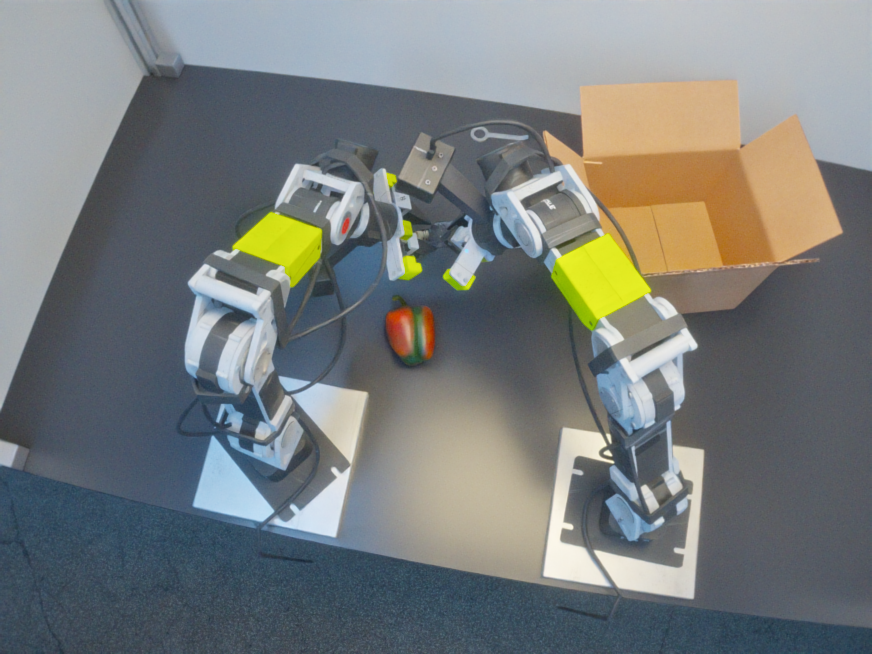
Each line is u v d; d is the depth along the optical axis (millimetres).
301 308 726
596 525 913
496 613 1563
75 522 1634
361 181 773
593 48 1049
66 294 1073
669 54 1027
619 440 721
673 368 660
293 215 730
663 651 1526
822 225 860
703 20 949
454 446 982
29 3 890
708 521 939
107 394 1009
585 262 659
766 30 938
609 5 962
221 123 1202
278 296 642
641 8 954
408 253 908
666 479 780
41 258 1047
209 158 1173
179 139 1189
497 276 1085
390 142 1183
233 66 1245
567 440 967
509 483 962
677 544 902
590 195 684
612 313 639
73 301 1068
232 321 652
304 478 937
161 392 1011
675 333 634
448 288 1077
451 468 970
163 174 1161
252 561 1606
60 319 1056
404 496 955
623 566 900
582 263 658
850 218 1131
